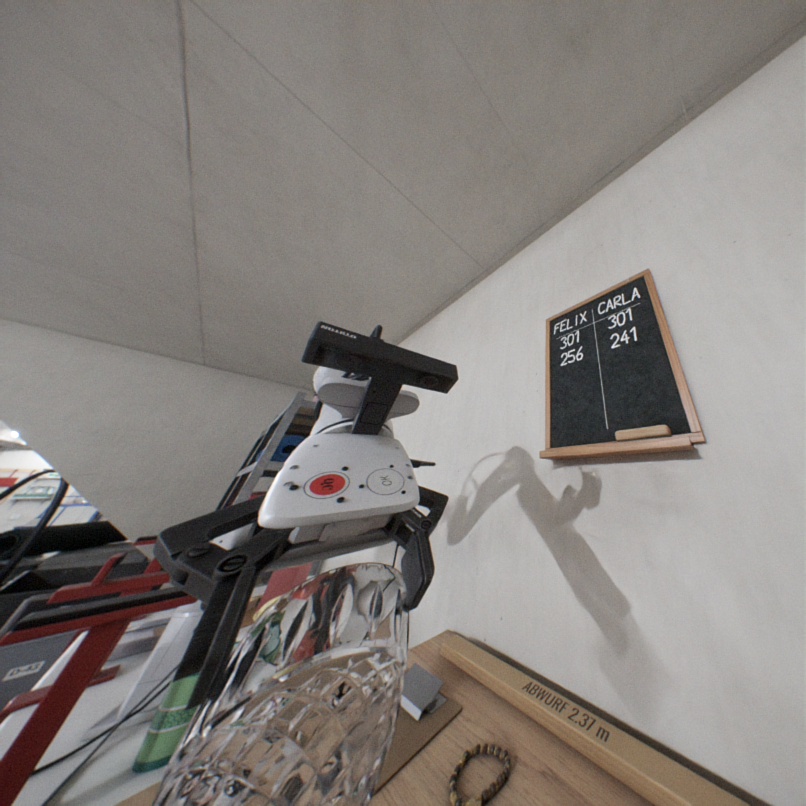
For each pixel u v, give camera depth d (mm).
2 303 1485
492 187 905
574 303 747
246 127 754
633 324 568
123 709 409
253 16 575
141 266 1233
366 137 775
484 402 841
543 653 421
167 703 366
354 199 943
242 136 773
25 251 1155
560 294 812
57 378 1717
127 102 705
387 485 198
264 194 927
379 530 201
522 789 258
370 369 204
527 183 893
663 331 508
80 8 566
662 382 471
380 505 182
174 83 671
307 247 1134
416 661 445
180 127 754
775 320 401
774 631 281
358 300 1459
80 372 1788
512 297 1020
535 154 815
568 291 791
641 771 259
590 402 557
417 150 805
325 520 157
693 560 348
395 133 766
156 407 2003
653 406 463
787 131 525
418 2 558
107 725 394
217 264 1222
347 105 710
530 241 1105
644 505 414
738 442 369
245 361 2179
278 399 2607
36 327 1705
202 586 116
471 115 729
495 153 812
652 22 582
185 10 568
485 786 260
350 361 190
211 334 1789
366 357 194
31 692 460
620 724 329
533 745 301
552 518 510
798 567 288
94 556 1851
